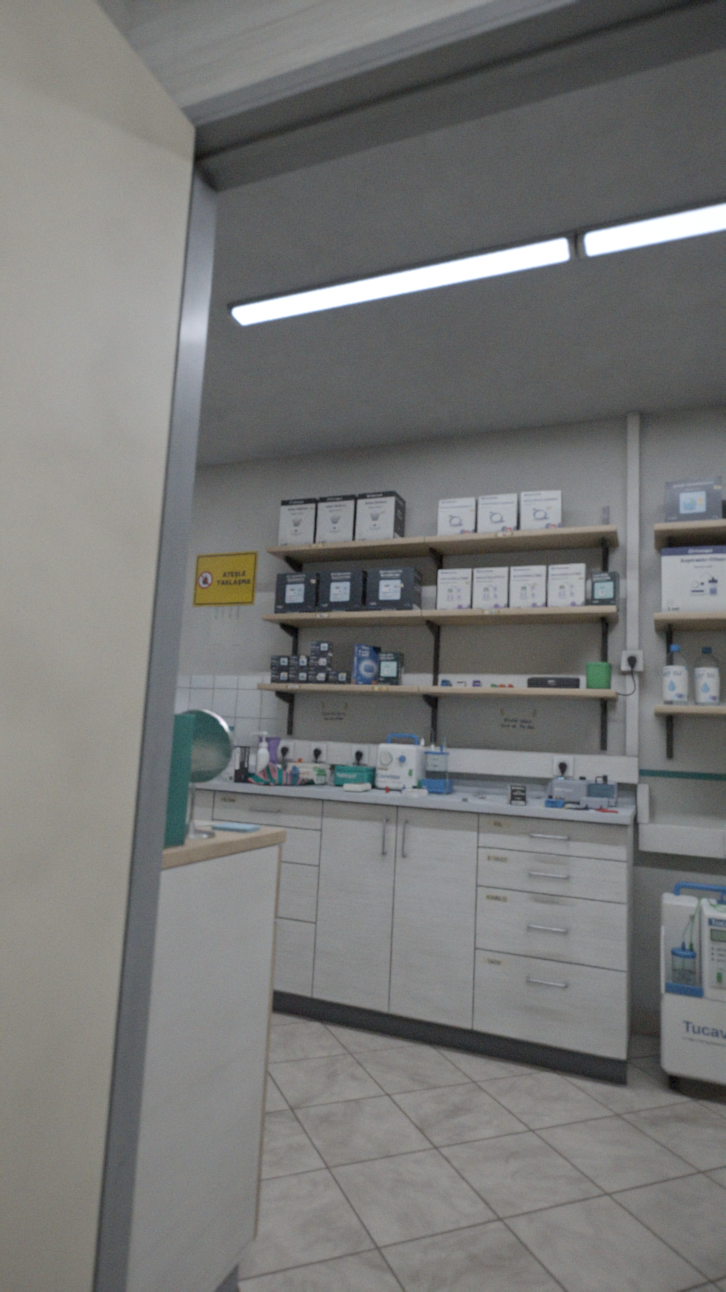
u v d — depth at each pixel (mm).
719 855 2865
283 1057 2535
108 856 958
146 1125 1161
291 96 1076
